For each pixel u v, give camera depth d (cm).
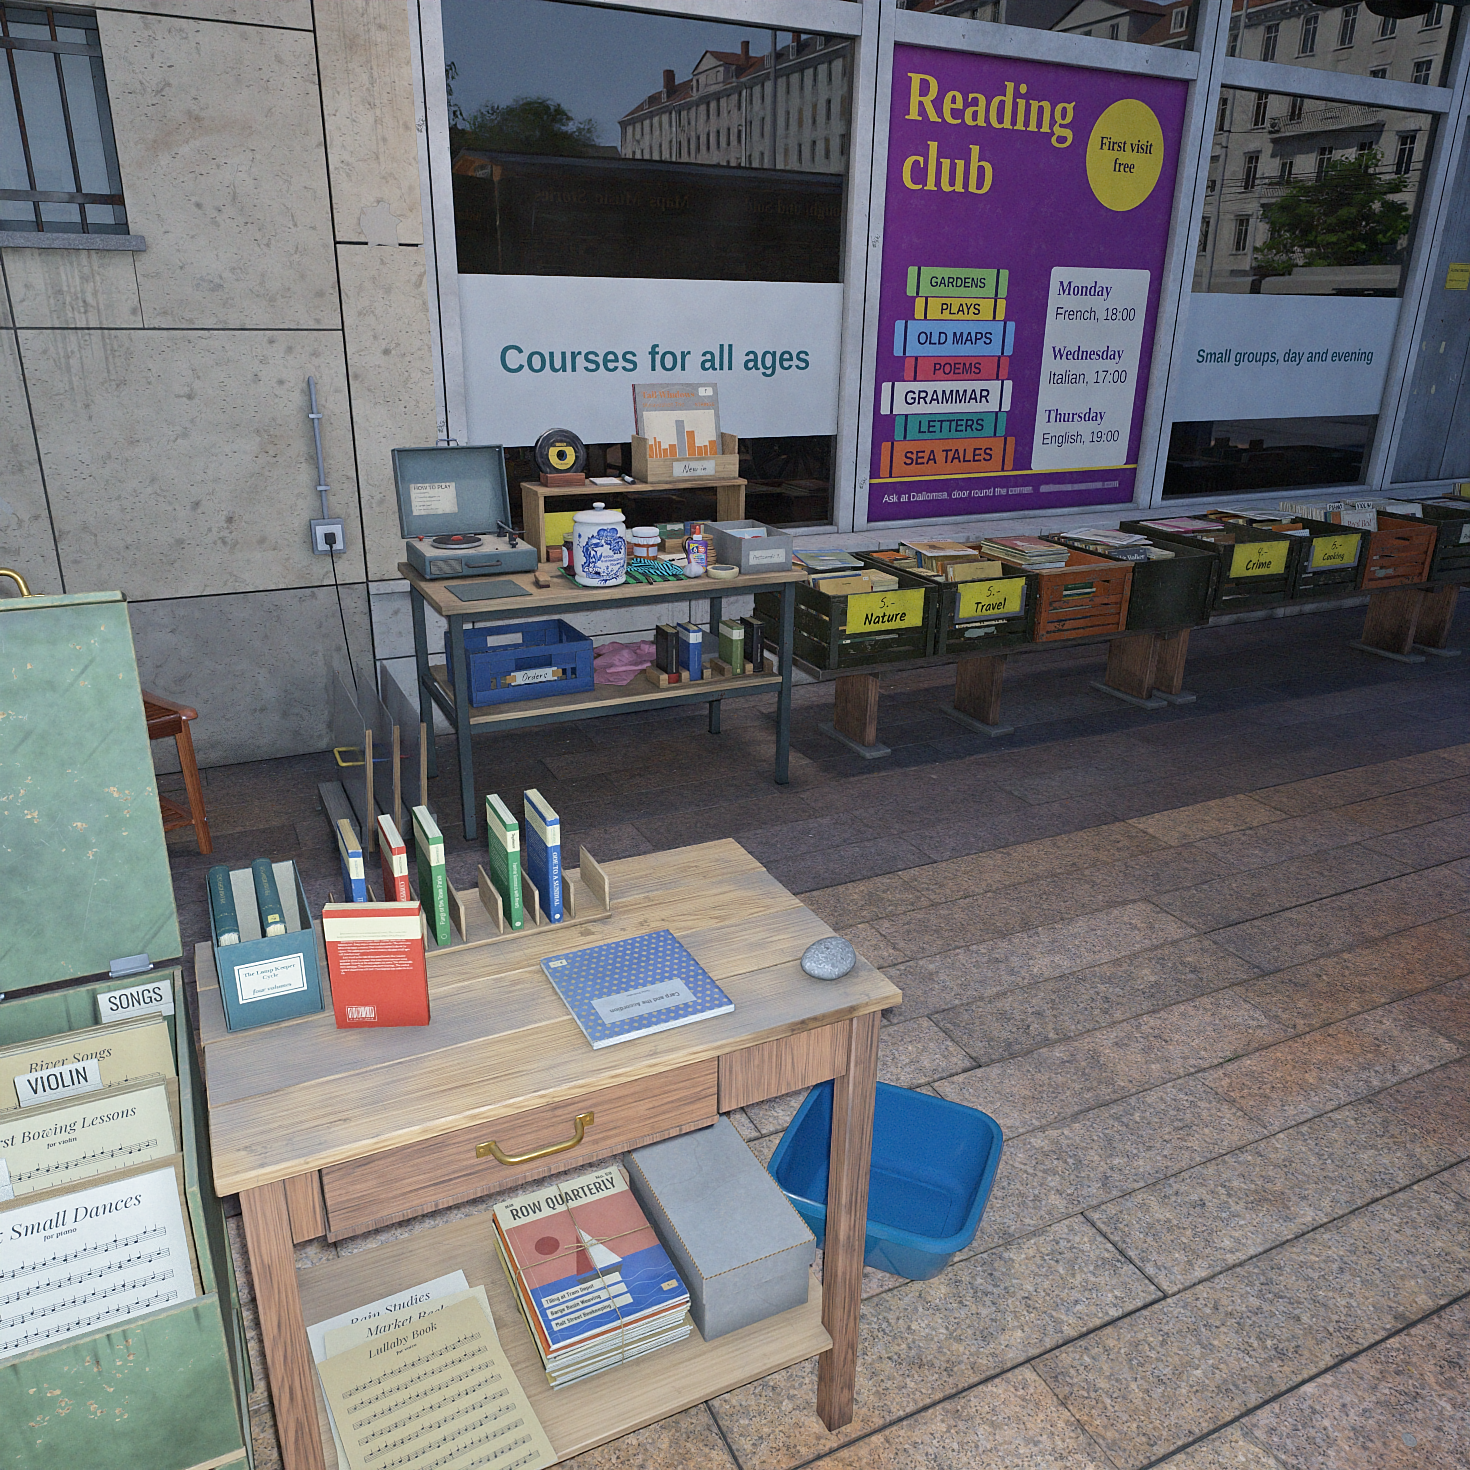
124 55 336.3
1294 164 643.4
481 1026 138.1
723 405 479.8
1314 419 654.2
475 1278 175.3
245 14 345.9
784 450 580.8
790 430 497.0
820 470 717.3
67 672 145.4
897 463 526.1
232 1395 123.4
